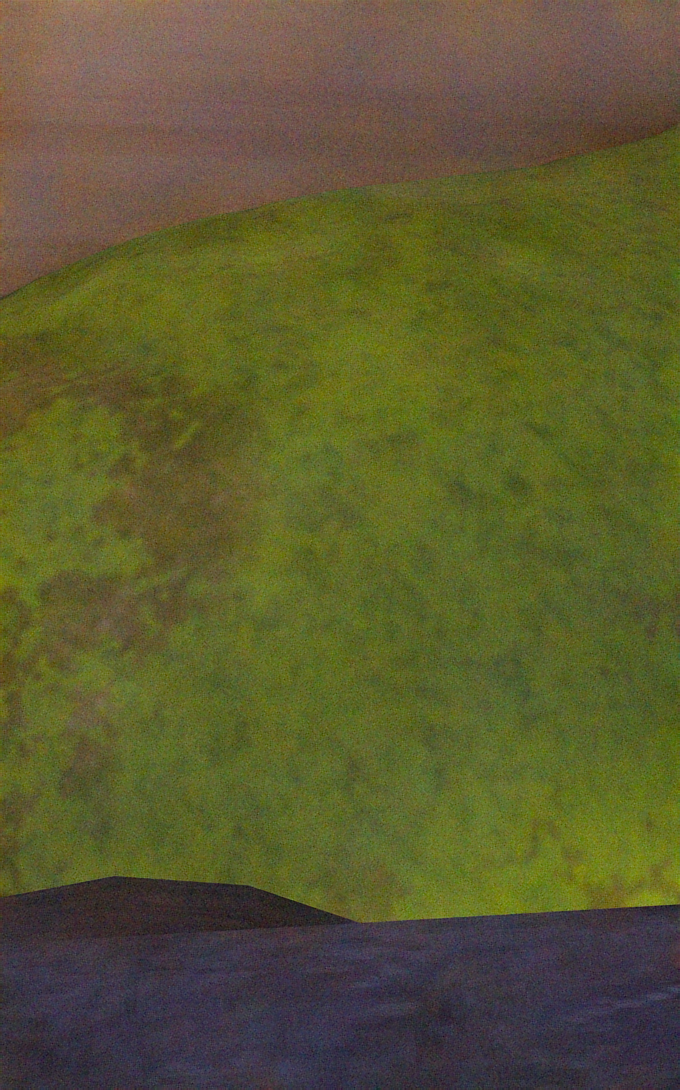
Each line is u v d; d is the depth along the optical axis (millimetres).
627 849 83
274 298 91
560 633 84
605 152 114
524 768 82
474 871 81
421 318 91
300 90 132
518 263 95
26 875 81
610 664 84
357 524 84
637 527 86
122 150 130
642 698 84
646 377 90
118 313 94
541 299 92
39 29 128
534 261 95
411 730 82
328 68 132
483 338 90
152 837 81
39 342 94
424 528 84
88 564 85
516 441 86
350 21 132
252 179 132
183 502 85
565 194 103
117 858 81
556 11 135
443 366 89
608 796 83
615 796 83
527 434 87
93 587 84
